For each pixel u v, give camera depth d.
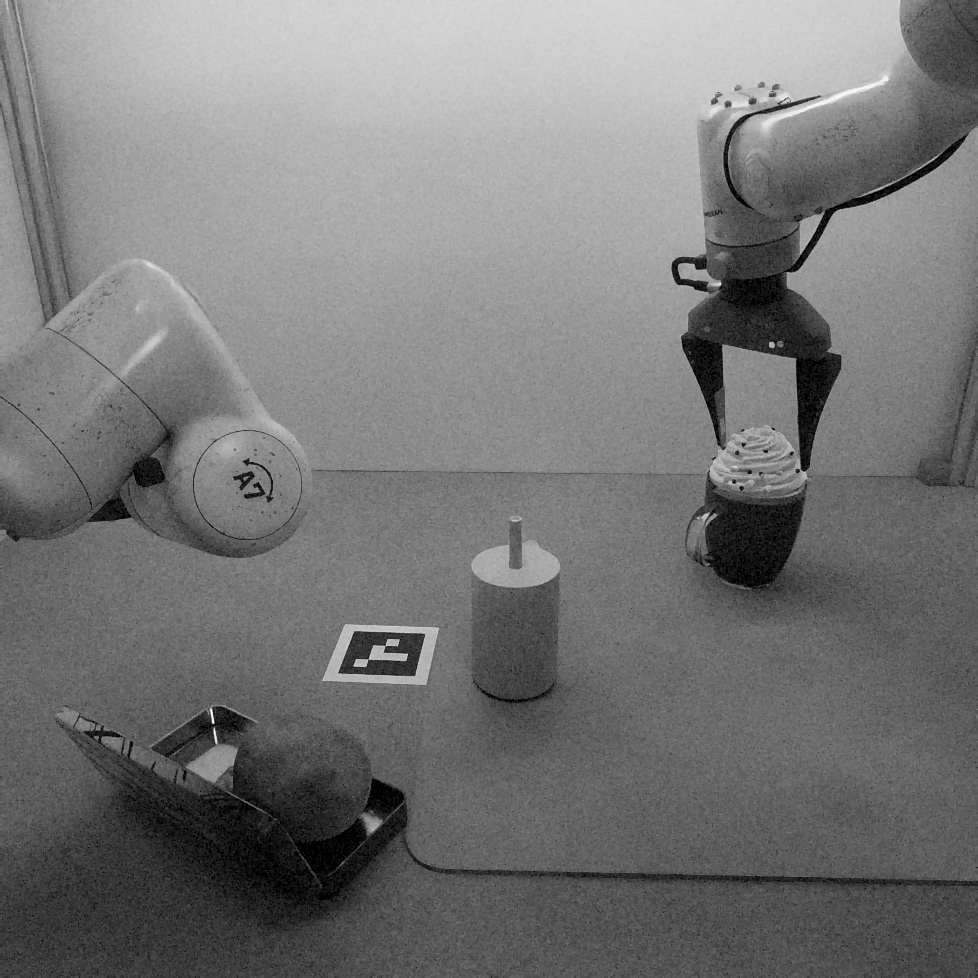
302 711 0.712
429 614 0.844
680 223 1.029
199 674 0.757
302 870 0.509
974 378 1.063
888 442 1.129
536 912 0.537
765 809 0.608
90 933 0.523
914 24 0.485
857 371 1.093
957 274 1.043
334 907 0.540
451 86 0.977
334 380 1.117
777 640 0.797
